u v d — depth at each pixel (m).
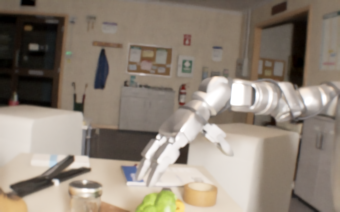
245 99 0.656
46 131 1.588
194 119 0.599
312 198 3.085
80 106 6.721
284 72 7.506
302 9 4.612
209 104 0.624
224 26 7.252
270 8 5.786
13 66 6.721
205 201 1.019
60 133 1.723
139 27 7.013
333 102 0.805
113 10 6.912
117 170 1.337
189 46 7.184
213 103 0.626
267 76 7.459
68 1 6.769
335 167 0.757
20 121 1.479
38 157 1.305
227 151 0.662
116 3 6.908
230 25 7.268
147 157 0.628
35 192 0.975
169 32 7.105
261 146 1.592
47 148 1.609
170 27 7.099
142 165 0.627
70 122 1.820
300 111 0.774
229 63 7.330
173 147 0.582
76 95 6.948
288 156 1.851
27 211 0.798
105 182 1.170
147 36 7.050
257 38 6.443
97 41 6.919
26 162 1.287
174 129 0.593
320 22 4.156
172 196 0.672
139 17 6.996
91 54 6.924
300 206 3.263
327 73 3.951
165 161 0.576
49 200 0.937
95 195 0.686
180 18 7.112
